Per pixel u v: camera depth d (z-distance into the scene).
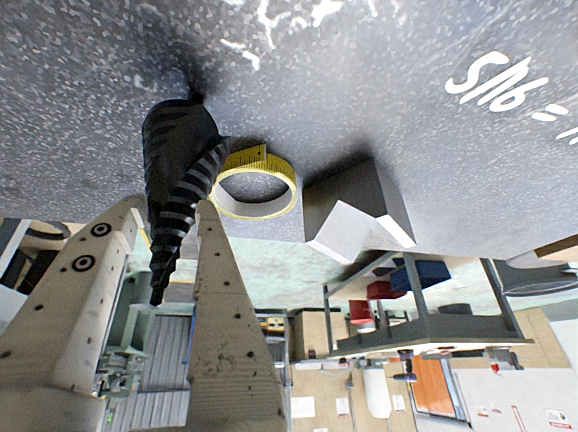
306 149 0.177
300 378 4.882
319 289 3.934
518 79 0.137
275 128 0.161
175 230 0.097
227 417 0.053
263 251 2.668
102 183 0.201
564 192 0.230
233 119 0.154
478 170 0.200
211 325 0.068
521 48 0.125
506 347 2.093
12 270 2.060
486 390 6.339
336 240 0.203
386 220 0.167
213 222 0.090
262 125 0.159
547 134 0.172
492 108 0.151
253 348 0.066
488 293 4.489
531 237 0.308
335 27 0.115
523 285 1.774
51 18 0.110
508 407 5.881
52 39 0.116
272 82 0.135
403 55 0.126
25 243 1.917
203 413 0.053
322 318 4.915
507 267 1.893
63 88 0.135
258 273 3.237
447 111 0.154
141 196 0.095
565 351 5.029
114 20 0.110
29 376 0.055
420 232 0.288
